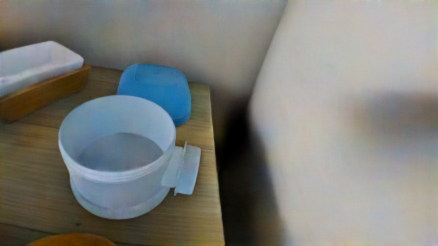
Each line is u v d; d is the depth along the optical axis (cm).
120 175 11.8
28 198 13.1
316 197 17.2
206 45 31.0
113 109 17.8
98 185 11.9
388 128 11.6
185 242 14.8
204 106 30.1
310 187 18.3
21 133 17.2
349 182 14.1
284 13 28.2
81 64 22.7
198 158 15.9
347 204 13.8
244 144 37.0
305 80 21.6
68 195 14.6
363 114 13.8
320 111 18.6
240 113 40.4
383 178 11.4
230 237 36.2
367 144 13.1
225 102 38.4
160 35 29.2
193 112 28.2
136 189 13.4
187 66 33.0
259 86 34.1
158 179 14.8
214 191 19.3
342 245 13.3
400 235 9.5
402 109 10.8
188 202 17.6
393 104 11.5
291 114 23.5
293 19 25.5
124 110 18.4
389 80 11.9
